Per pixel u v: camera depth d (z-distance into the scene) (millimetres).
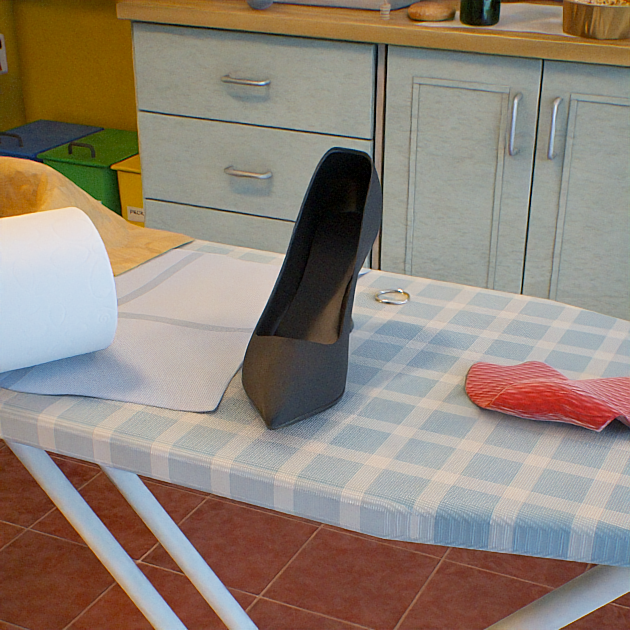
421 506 685
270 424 732
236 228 2462
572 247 2168
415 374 842
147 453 749
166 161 2464
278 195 2385
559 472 719
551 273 2208
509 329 919
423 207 2260
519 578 2128
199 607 2034
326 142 2288
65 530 2246
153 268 1028
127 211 2872
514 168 2150
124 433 758
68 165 2884
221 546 2205
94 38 3105
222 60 2306
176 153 2445
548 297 2231
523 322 932
